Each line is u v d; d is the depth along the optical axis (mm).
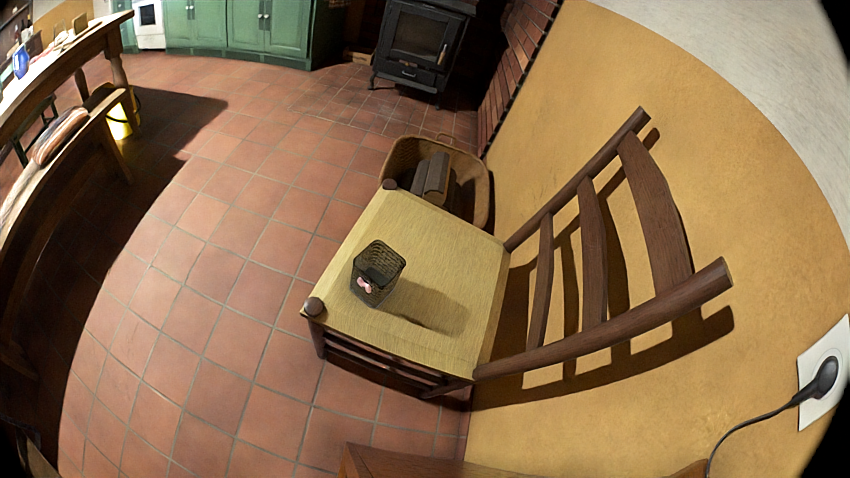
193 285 830
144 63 1602
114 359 544
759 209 164
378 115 1691
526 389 565
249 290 894
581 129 664
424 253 632
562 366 483
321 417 718
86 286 618
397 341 503
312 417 710
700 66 265
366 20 2024
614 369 351
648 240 274
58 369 356
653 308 213
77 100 1132
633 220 418
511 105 1338
